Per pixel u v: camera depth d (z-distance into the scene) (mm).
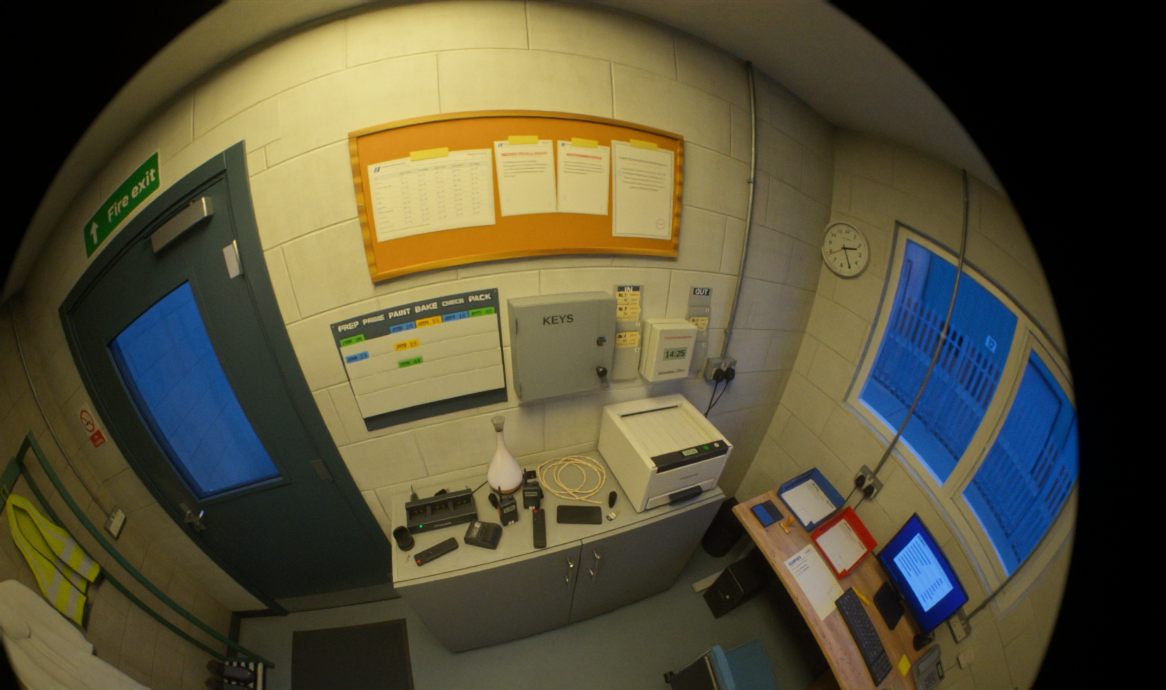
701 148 597
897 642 609
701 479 1074
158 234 318
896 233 481
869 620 715
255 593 1409
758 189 696
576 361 955
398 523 1116
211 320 592
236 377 733
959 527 484
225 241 475
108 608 505
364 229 605
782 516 1162
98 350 381
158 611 855
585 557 1102
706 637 1498
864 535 982
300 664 1413
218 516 1025
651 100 483
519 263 795
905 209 354
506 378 1033
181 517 946
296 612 1661
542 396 1009
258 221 487
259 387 786
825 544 1025
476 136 519
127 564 580
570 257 812
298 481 1056
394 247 668
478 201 642
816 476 1272
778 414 1543
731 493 2026
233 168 343
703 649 1452
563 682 1419
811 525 1057
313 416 901
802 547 1043
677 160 620
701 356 1129
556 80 433
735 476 1885
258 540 1183
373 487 1179
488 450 1212
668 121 534
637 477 1042
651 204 720
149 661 646
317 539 1281
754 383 1352
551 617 1432
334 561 1409
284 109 299
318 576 1459
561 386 1002
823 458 1273
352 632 1598
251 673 1181
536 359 918
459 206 640
